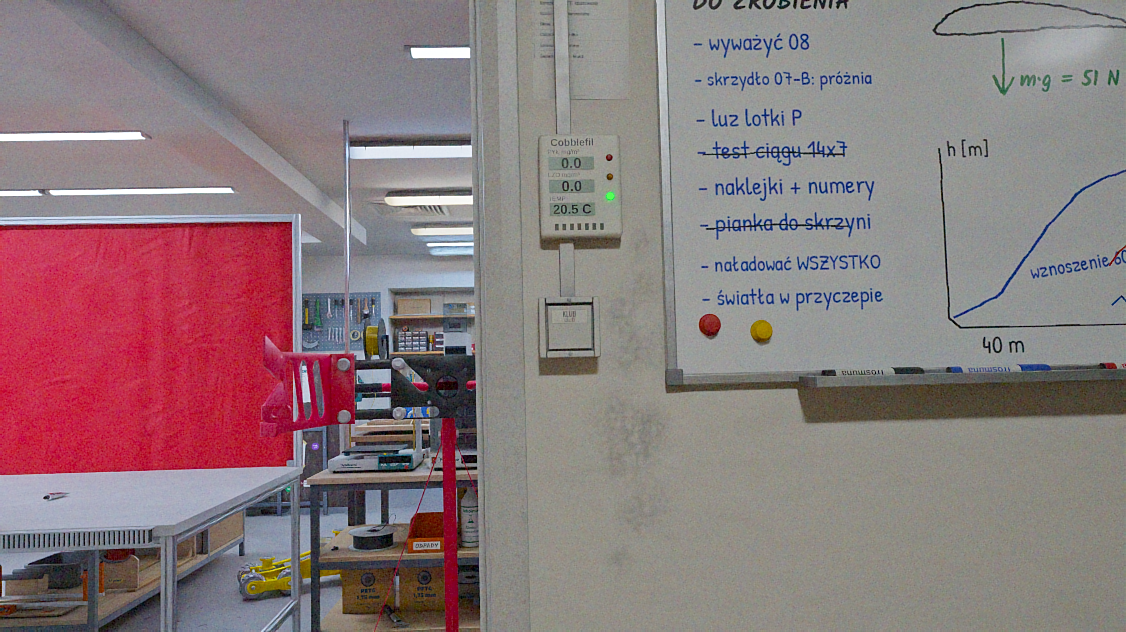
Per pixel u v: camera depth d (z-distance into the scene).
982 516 1.095
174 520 2.177
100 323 3.396
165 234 3.432
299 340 3.408
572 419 1.080
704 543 1.078
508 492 1.058
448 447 2.819
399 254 8.393
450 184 5.309
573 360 1.085
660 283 1.095
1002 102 1.117
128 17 2.743
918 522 1.091
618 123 1.106
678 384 1.072
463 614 3.326
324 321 8.314
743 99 1.102
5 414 3.356
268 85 3.418
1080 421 1.108
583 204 1.068
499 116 1.085
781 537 1.083
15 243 3.392
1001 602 1.090
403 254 8.398
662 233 1.086
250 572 4.169
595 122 1.104
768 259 1.091
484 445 1.074
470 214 6.342
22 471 3.344
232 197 5.535
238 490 2.722
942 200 1.105
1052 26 1.126
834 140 1.104
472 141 1.140
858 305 1.092
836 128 1.105
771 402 1.092
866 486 1.091
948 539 1.092
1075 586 1.095
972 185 1.108
